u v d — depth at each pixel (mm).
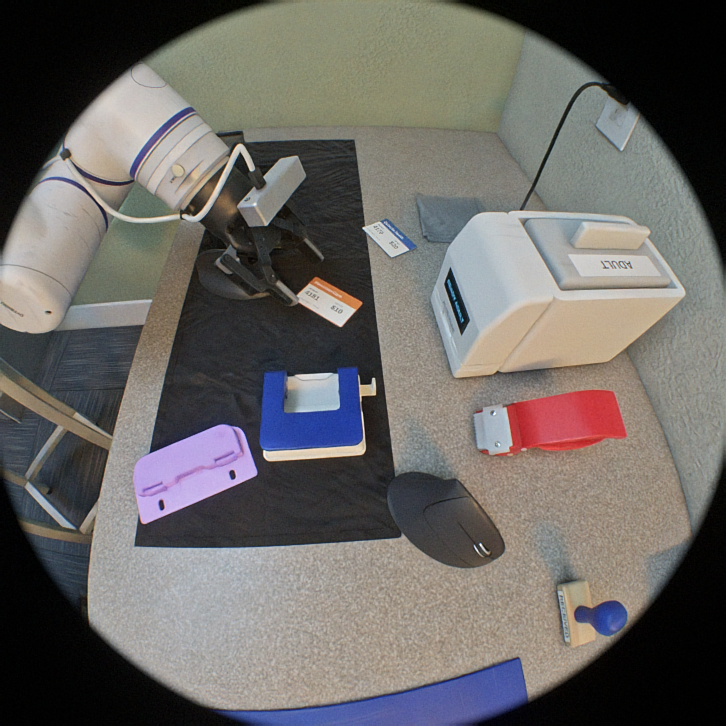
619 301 297
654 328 398
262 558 304
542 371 422
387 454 360
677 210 337
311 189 598
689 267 334
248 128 727
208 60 586
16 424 1070
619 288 307
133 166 290
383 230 543
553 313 304
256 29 545
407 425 378
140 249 1005
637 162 386
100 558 290
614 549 314
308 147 680
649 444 375
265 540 311
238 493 332
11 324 266
